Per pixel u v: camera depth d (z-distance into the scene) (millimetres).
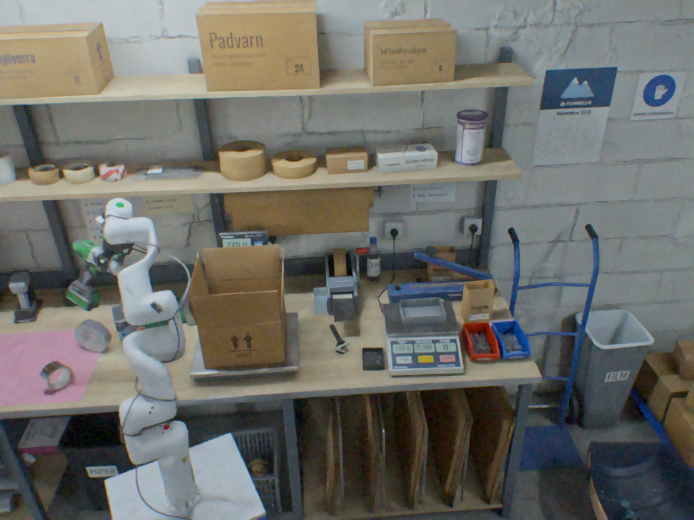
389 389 2317
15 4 2274
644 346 2966
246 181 2402
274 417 3385
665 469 2833
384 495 2846
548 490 2963
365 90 2221
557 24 2452
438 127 2636
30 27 2213
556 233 2959
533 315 3212
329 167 2432
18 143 2544
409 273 2953
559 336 3299
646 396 3232
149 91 2207
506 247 2980
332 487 2691
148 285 1834
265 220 2521
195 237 2828
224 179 2420
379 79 2216
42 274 2852
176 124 2548
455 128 2644
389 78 2219
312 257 2929
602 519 2549
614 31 2483
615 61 2546
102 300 2808
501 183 2798
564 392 3198
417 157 2439
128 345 1812
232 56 2138
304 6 2153
